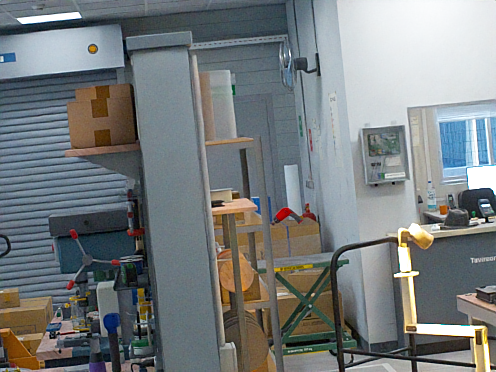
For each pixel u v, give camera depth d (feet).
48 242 40.822
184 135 10.372
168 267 10.413
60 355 20.147
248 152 41.363
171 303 10.430
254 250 24.830
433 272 30.125
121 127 11.966
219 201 18.123
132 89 14.648
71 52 39.443
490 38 30.820
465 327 12.357
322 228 37.742
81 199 40.885
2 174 40.601
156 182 10.372
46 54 39.385
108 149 11.731
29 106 40.568
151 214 10.382
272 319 21.143
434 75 30.755
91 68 39.516
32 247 40.824
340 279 34.960
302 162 41.101
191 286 10.436
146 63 10.319
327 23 32.369
